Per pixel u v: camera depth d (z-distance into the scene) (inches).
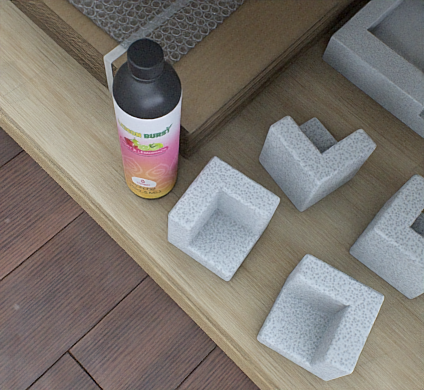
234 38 23.07
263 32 23.30
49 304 28.66
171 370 27.91
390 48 24.53
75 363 27.70
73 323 28.40
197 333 28.67
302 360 19.92
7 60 24.69
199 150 23.79
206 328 22.59
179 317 28.91
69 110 24.01
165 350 28.24
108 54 22.27
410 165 24.29
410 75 24.07
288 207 23.11
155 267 22.38
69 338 28.11
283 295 20.71
